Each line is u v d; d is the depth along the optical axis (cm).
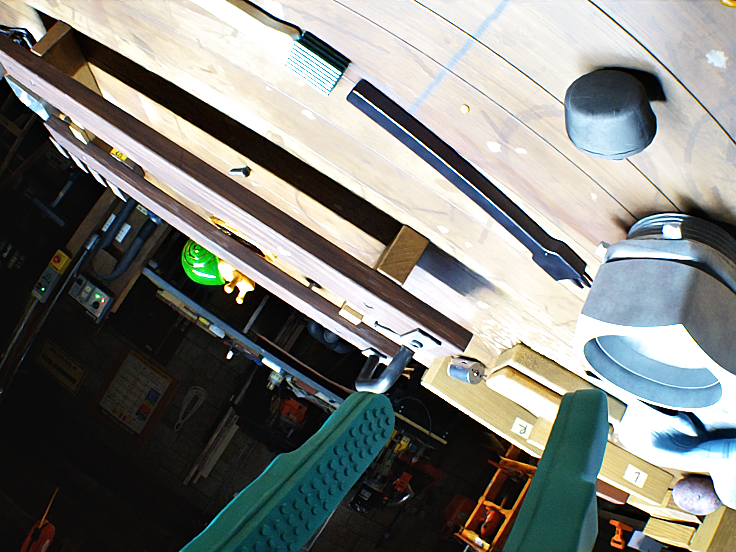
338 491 12.9
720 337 13.2
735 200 13.6
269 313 461.2
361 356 476.3
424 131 20.8
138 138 28.2
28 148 397.1
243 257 43.1
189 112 32.8
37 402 387.6
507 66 15.2
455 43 15.5
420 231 30.6
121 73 32.5
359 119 23.0
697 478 42.7
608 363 19.3
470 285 33.7
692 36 9.8
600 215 19.3
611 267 16.5
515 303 32.2
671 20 9.9
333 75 19.6
